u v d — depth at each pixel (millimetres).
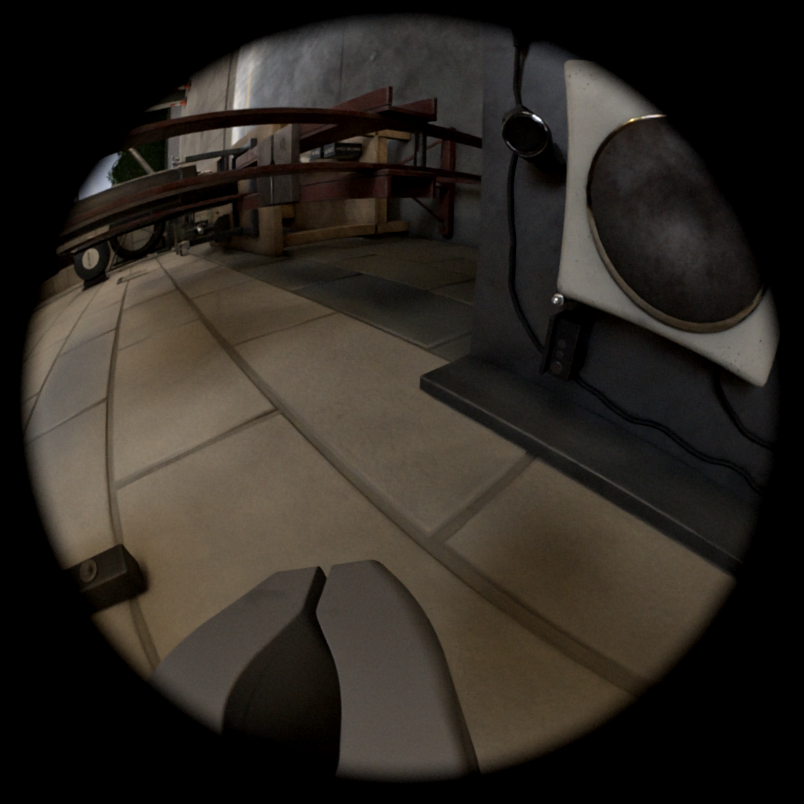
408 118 394
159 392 398
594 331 306
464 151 1191
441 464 305
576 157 197
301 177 1764
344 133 493
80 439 301
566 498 267
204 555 211
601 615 171
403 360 471
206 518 241
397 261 1060
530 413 335
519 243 332
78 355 535
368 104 362
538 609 185
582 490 274
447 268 989
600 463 271
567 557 218
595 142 178
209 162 3838
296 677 57
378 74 1255
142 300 873
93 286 1528
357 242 1462
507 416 331
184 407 370
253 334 557
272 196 624
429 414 368
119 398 384
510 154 288
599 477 259
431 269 962
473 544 235
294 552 225
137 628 143
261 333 560
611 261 207
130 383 420
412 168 443
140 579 169
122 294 1028
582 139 185
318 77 1558
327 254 1203
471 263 1069
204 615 169
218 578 197
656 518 220
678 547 203
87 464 267
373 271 933
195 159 999
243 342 536
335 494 275
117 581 147
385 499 273
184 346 526
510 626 177
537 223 305
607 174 176
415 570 217
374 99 351
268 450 317
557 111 223
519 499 270
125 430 325
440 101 1128
